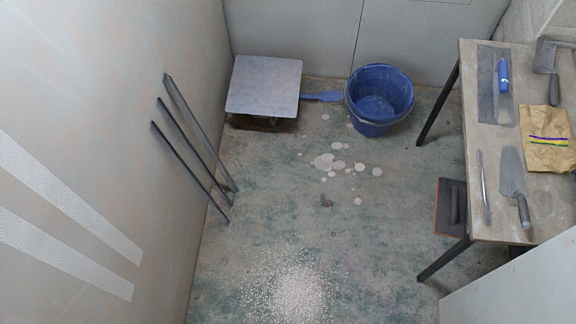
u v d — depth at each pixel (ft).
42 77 2.523
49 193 2.704
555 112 4.815
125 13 3.490
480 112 4.821
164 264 5.082
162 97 4.507
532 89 4.952
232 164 7.293
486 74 5.038
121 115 3.605
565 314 3.199
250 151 7.394
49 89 2.602
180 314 5.957
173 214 5.247
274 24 6.945
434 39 6.844
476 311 4.871
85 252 3.221
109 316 3.726
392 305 6.320
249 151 7.394
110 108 3.402
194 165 5.965
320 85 7.954
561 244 3.350
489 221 4.259
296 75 7.075
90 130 3.131
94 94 3.137
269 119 7.211
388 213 6.914
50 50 2.572
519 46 5.216
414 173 7.204
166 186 4.899
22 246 2.478
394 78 7.211
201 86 5.930
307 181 7.155
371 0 6.293
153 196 4.523
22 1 2.285
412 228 6.808
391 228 6.810
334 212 6.927
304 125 7.601
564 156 4.571
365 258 6.614
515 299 3.997
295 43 7.289
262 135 7.522
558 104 4.865
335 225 6.837
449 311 5.766
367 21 6.667
